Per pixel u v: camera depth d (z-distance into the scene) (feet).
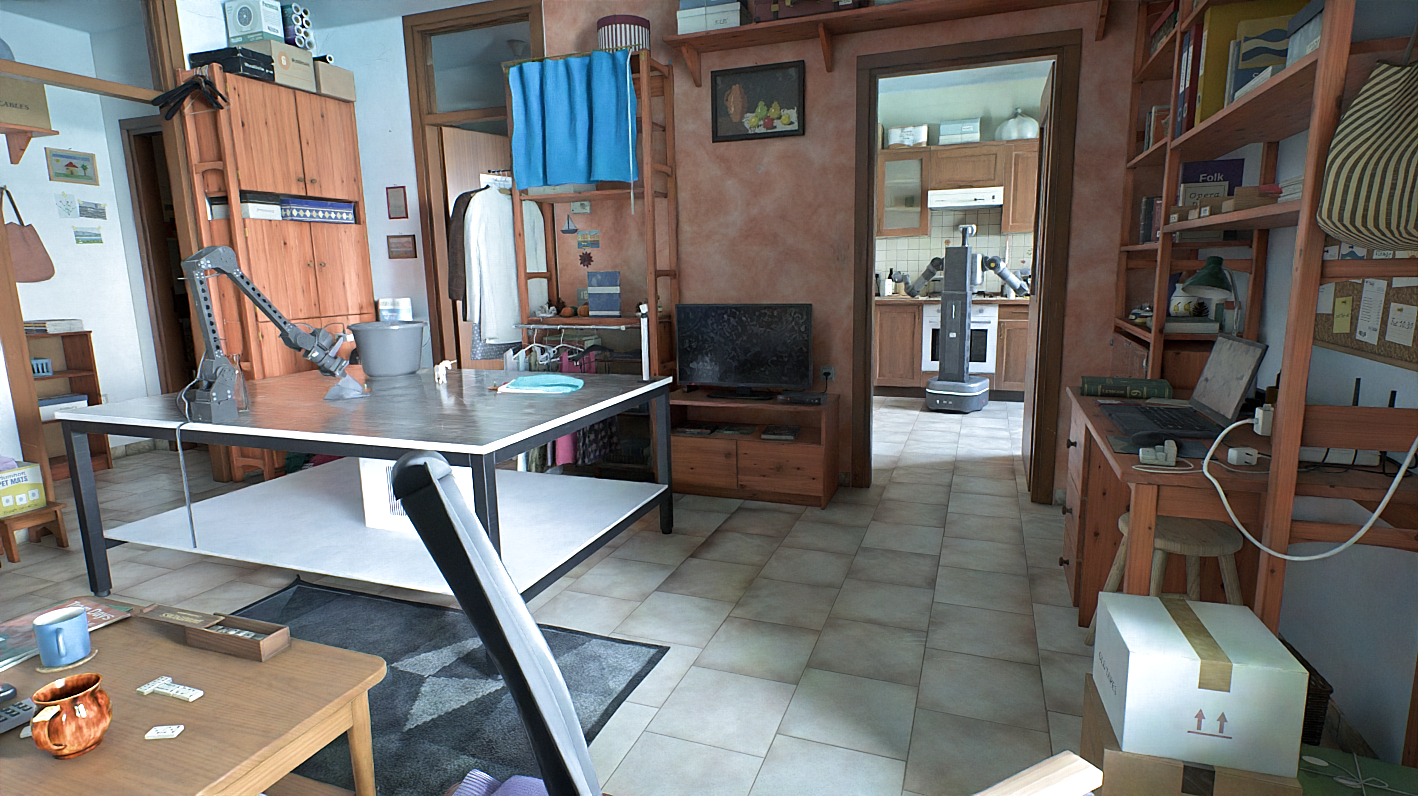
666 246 13.321
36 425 11.102
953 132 20.287
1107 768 4.402
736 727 6.215
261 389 10.033
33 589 9.322
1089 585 7.691
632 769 5.725
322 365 9.076
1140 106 10.408
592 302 12.978
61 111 14.832
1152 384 7.768
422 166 14.863
